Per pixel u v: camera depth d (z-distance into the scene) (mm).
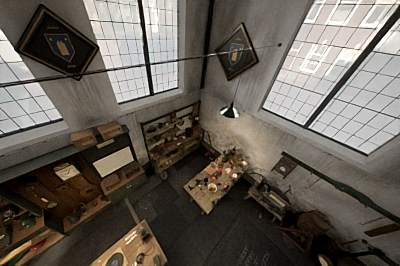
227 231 3029
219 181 3093
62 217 2803
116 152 2927
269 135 2936
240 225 3140
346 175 2225
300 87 2360
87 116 2206
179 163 4339
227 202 3519
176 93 3360
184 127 4320
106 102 2298
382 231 2110
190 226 3045
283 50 2172
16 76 1619
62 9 1484
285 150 2810
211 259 2650
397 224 2012
